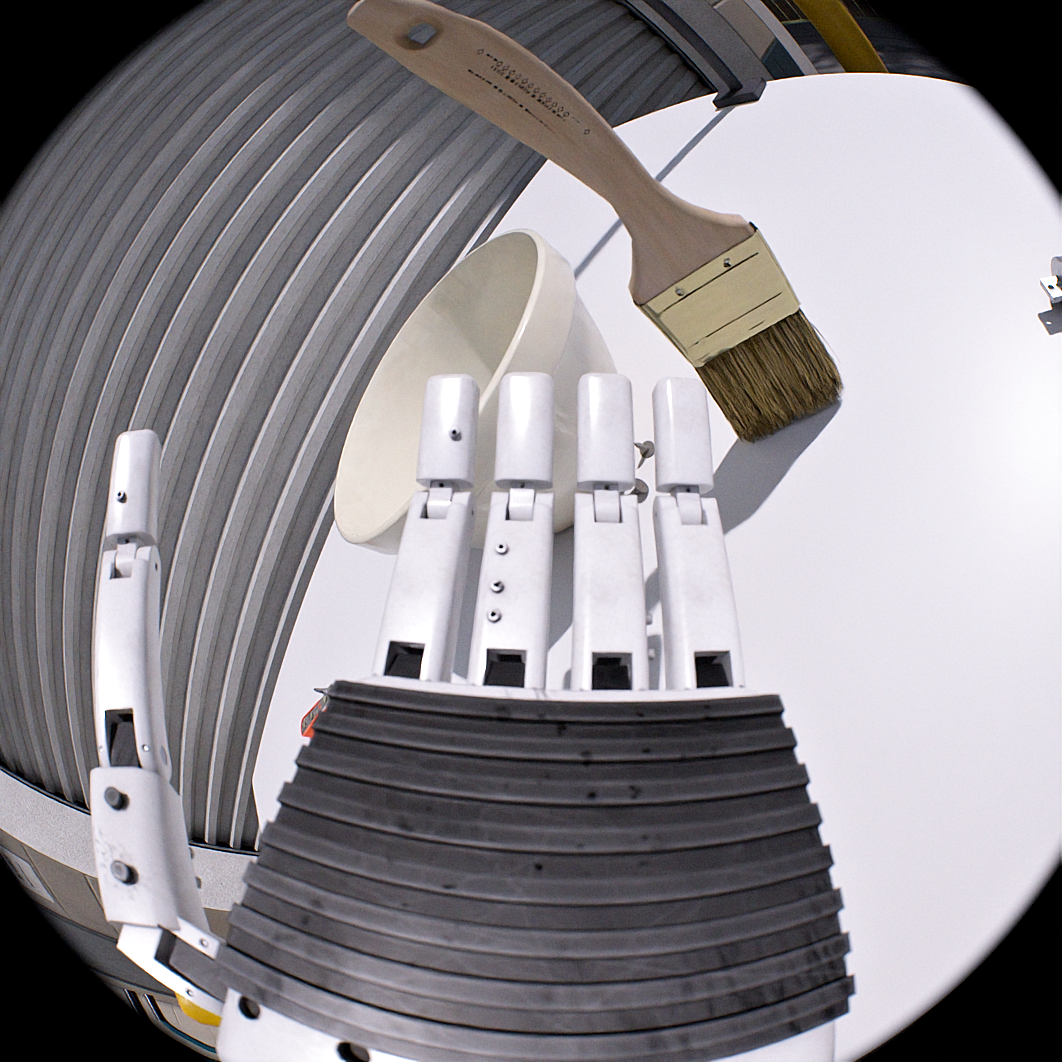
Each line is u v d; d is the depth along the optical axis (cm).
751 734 5.5
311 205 49.1
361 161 50.2
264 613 69.3
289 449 63.4
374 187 52.5
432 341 29.4
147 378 45.4
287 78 34.2
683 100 71.3
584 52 55.2
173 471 52.5
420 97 48.5
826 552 15.2
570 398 17.9
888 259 14.7
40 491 37.9
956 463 11.4
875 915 7.4
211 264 44.4
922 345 13.1
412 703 6.3
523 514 10.6
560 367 16.8
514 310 26.9
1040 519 7.8
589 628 8.6
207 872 61.4
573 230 40.8
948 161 10.1
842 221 17.2
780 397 16.3
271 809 55.0
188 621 61.2
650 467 23.5
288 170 44.2
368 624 43.3
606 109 64.9
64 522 42.5
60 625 44.6
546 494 10.8
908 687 10.9
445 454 10.8
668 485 10.5
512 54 5.9
